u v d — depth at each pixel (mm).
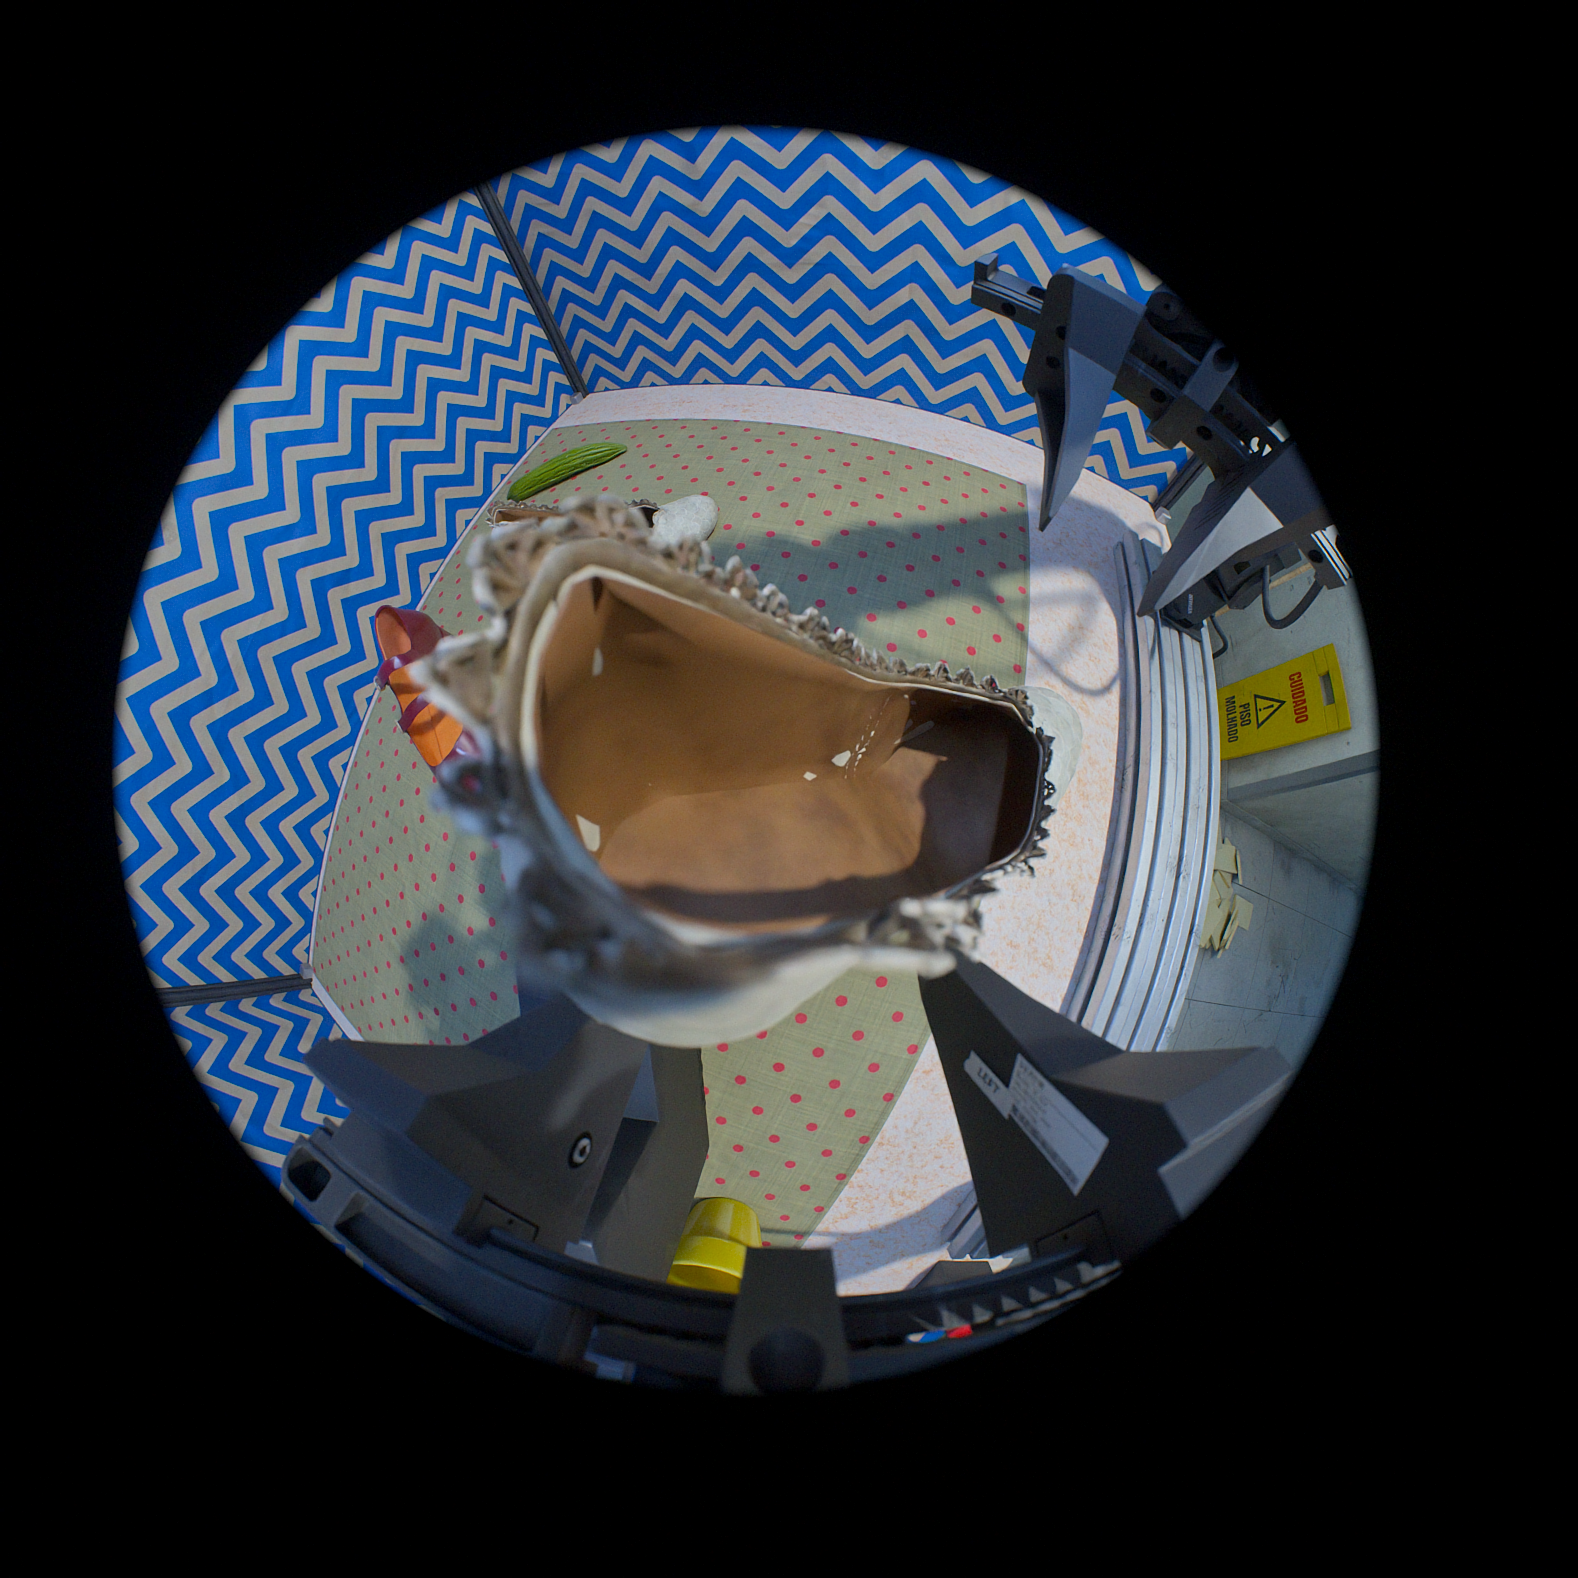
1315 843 540
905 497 375
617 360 453
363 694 405
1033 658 317
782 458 410
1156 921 212
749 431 432
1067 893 267
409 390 267
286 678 283
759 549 377
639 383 499
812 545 371
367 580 354
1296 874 642
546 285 301
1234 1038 574
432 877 345
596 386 513
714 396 470
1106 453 321
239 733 233
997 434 392
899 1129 240
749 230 217
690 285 308
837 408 430
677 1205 158
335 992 330
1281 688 529
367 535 326
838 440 409
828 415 427
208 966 179
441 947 326
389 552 368
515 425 453
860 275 250
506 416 428
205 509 117
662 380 488
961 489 371
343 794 394
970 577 342
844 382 418
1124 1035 193
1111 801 277
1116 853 259
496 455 454
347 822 382
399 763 385
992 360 294
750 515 391
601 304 343
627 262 272
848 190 144
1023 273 167
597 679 52
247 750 247
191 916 167
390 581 389
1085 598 323
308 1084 202
